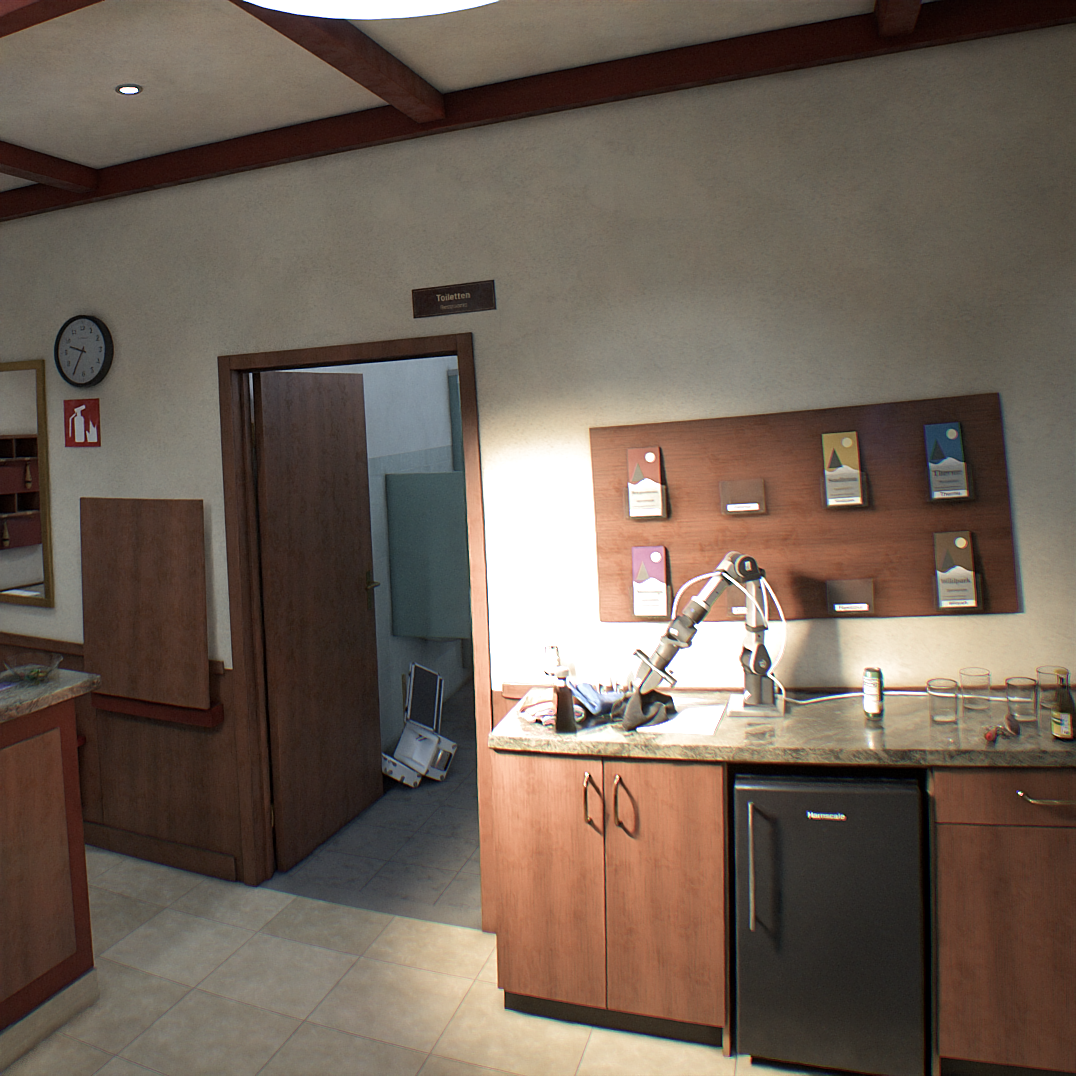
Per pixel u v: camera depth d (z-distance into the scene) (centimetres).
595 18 265.5
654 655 248.6
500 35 277.4
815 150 270.1
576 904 231.7
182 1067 223.1
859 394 255.6
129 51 277.3
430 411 591.1
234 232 373.0
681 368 283.8
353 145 344.8
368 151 348.2
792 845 205.6
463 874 330.3
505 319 315.0
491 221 321.6
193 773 352.3
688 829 220.8
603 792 234.6
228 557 355.3
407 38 277.9
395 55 291.3
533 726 252.9
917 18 251.7
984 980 179.8
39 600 398.8
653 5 256.3
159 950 286.0
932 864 191.9
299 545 383.5
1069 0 229.8
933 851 192.3
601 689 273.0
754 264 276.1
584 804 231.3
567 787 238.5
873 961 191.1
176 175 381.7
